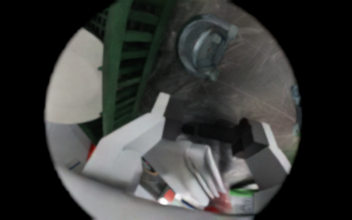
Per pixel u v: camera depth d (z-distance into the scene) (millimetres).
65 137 434
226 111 187
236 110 178
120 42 128
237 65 149
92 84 249
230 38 135
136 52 166
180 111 50
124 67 171
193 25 149
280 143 160
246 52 135
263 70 134
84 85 241
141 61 202
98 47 185
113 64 144
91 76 233
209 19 135
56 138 410
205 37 100
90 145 468
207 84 184
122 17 106
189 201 418
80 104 275
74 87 234
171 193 390
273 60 122
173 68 202
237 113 179
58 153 383
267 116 156
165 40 185
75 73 211
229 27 128
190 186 181
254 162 54
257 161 53
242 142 57
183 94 216
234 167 230
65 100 246
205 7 132
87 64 210
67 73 202
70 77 212
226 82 167
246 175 223
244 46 133
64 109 262
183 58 180
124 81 190
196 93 201
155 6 149
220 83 172
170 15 157
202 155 118
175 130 52
